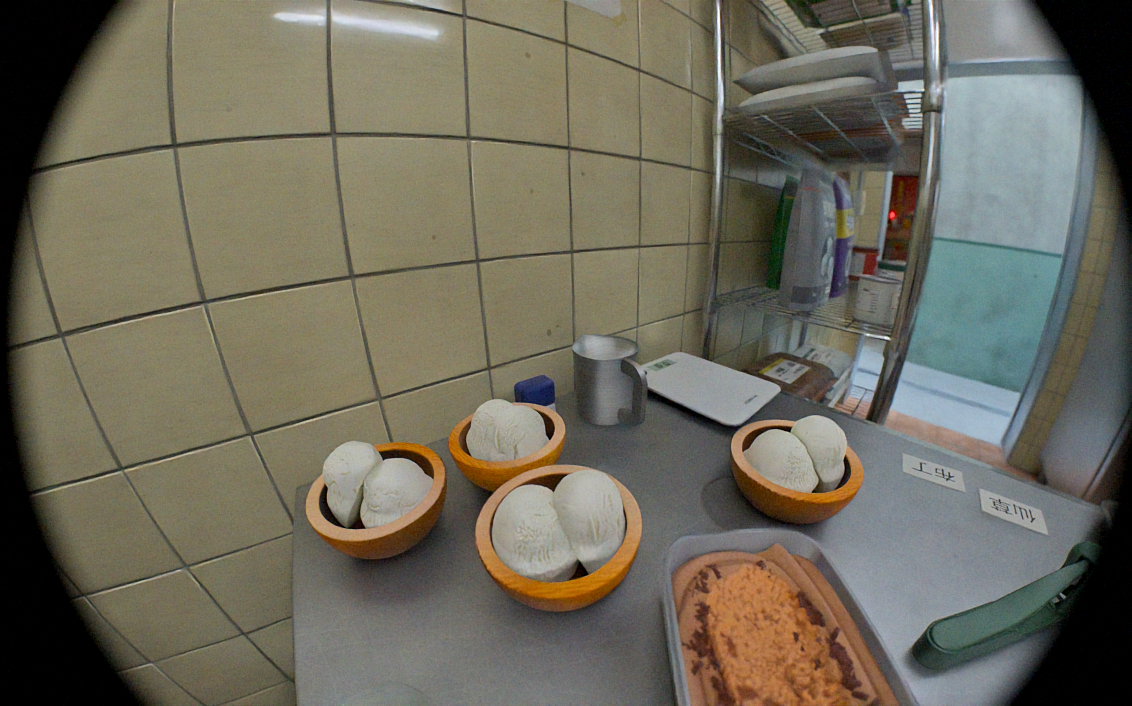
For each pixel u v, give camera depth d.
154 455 0.243
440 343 0.424
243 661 0.322
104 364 0.203
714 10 0.527
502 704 0.160
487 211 0.418
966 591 0.175
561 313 0.530
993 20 0.840
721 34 0.539
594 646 0.196
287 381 0.322
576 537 0.221
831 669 0.121
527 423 0.323
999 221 1.743
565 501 0.227
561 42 0.410
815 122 0.563
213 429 0.280
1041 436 1.059
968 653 0.125
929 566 0.206
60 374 0.174
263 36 0.223
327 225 0.313
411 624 0.206
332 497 0.258
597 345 0.517
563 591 0.188
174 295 0.237
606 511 0.222
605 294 0.577
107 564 0.209
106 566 0.208
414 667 0.177
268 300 0.295
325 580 0.230
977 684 0.114
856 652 0.127
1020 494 0.242
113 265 0.195
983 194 1.792
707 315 0.732
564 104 0.439
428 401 0.433
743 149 0.734
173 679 0.254
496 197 0.420
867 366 2.500
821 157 0.844
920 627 0.164
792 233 0.588
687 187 0.640
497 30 0.355
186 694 0.264
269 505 0.330
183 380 0.255
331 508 0.257
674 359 0.634
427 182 0.364
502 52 0.368
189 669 0.270
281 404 0.322
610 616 0.217
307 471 0.353
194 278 0.246
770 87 0.548
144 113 0.181
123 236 0.196
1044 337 1.115
